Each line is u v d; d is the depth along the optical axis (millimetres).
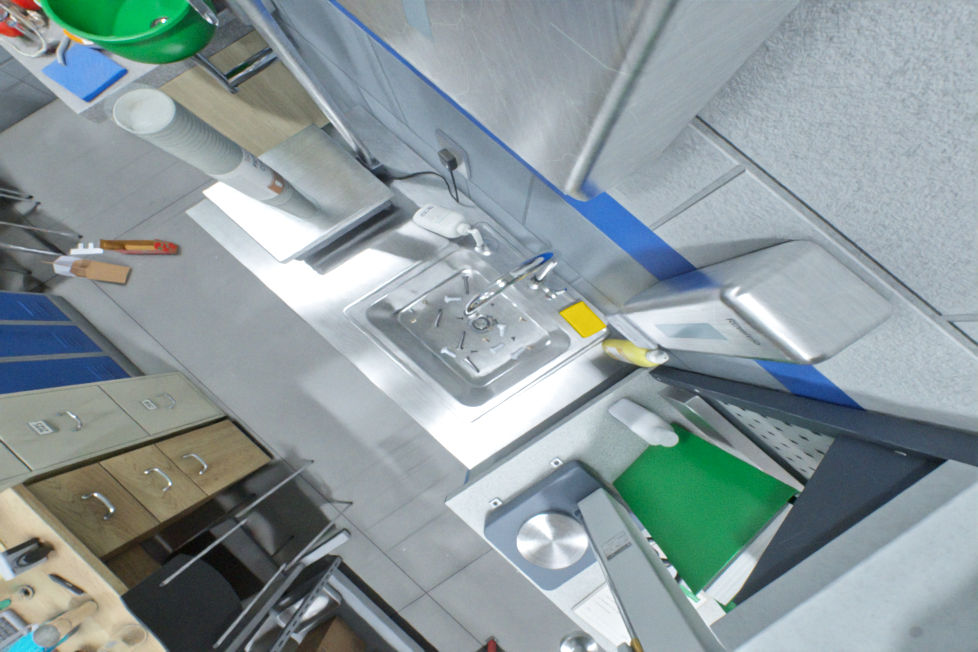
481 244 679
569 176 169
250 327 1624
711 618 680
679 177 245
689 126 206
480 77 152
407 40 171
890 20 117
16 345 1299
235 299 1632
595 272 538
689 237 294
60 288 1641
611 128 128
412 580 1551
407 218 721
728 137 194
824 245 206
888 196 160
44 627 778
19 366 1247
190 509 1317
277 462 1586
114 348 1610
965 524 208
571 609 680
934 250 165
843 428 306
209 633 843
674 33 89
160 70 757
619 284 505
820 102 150
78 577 847
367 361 704
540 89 129
